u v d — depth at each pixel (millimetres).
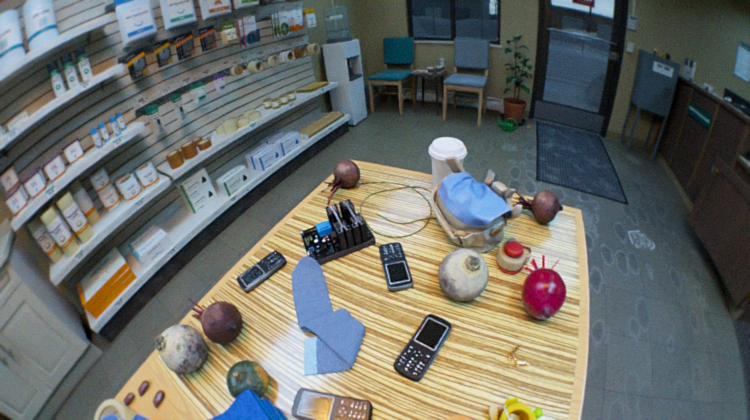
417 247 605
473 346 414
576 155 2272
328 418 331
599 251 1369
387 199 752
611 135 2557
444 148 640
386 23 3170
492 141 2581
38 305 640
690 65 1374
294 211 752
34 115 591
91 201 1111
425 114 3279
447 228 567
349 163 769
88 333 1122
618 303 1078
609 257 1319
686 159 1543
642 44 1751
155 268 1368
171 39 1359
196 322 482
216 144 1714
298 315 490
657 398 637
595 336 984
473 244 561
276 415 284
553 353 374
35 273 740
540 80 2741
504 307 462
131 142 1357
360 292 527
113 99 1151
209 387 374
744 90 1023
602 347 931
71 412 667
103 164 1211
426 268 557
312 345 440
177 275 1543
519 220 637
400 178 828
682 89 1527
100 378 901
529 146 2464
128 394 324
